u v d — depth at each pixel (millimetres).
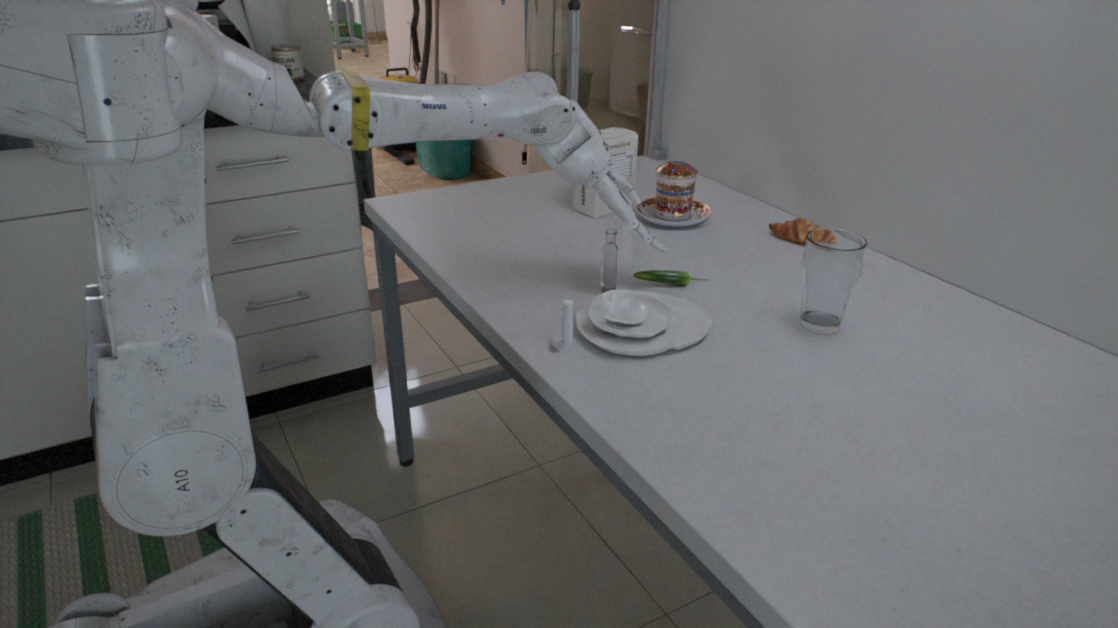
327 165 1975
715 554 810
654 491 892
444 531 1858
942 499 883
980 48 1252
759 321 1256
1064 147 1174
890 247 1491
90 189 714
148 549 1786
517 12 3536
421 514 1908
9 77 464
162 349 771
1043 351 1185
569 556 1793
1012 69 1215
